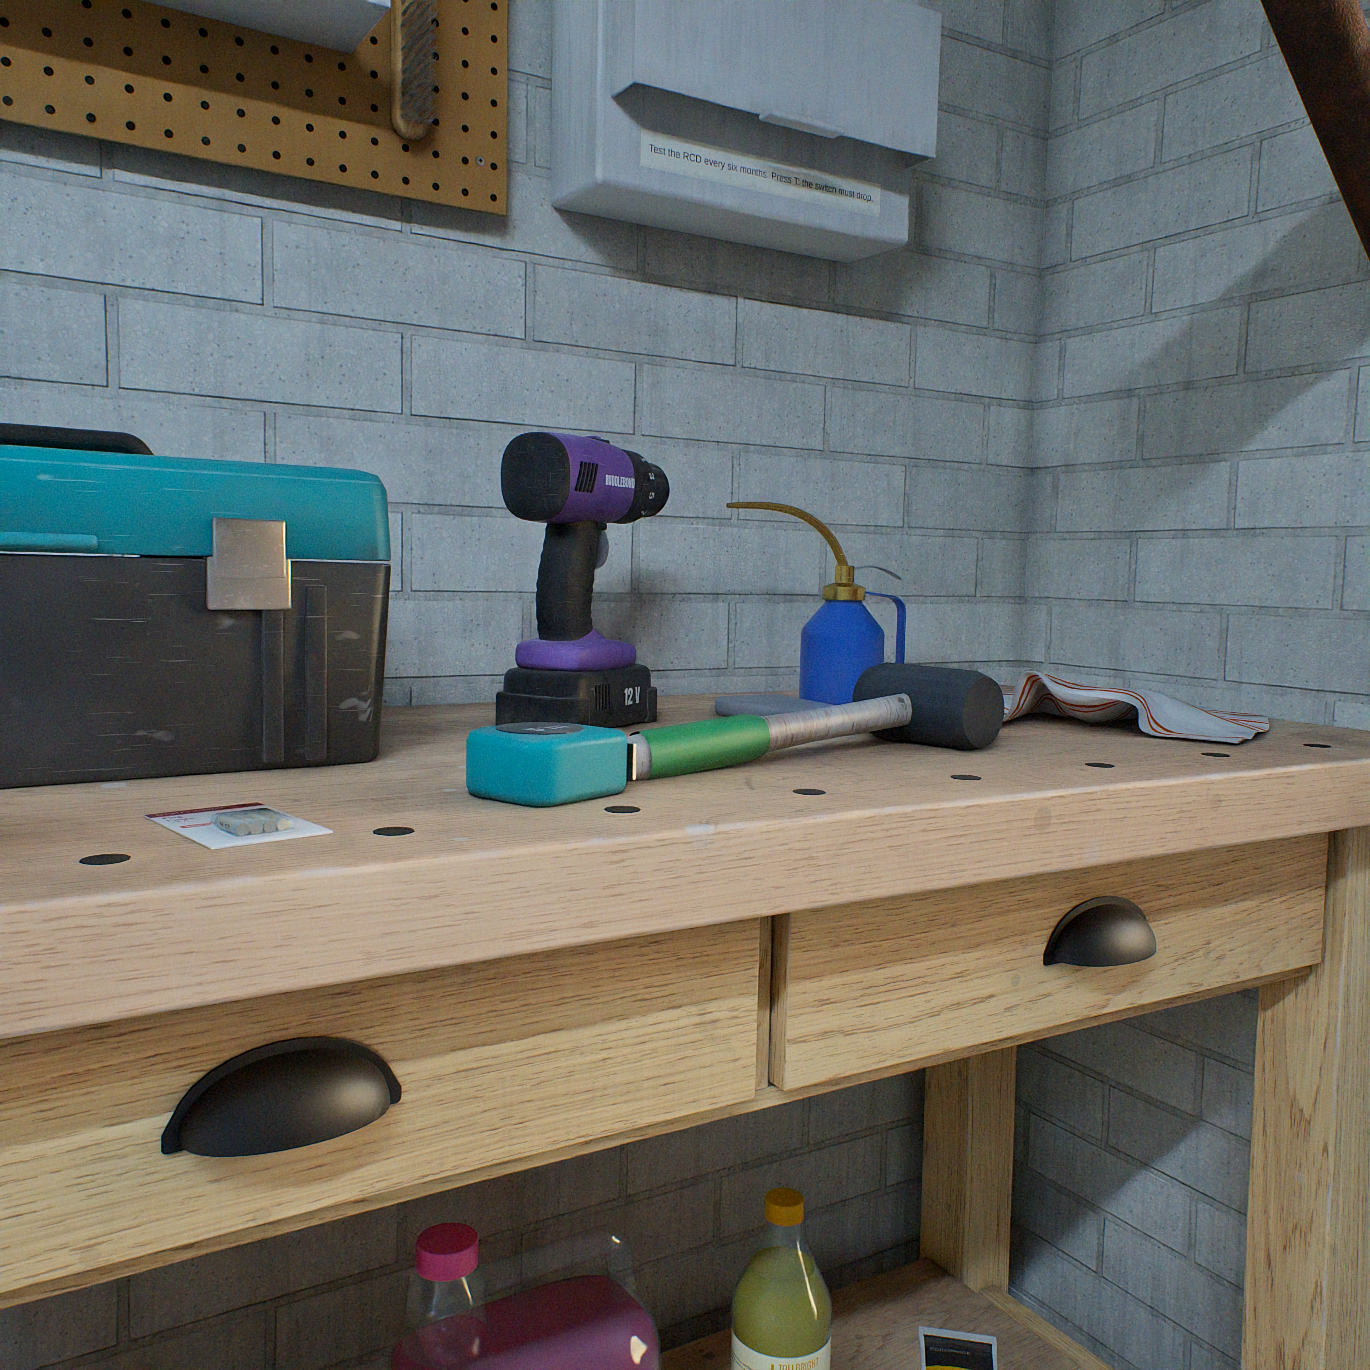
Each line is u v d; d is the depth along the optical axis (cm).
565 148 107.5
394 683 106.9
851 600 114.0
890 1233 143.0
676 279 118.0
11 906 44.6
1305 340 116.0
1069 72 138.8
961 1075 133.5
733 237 118.7
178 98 92.3
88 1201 52.0
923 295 134.0
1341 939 97.3
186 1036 53.4
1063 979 82.4
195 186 95.6
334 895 50.5
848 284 128.6
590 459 90.9
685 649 122.0
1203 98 124.7
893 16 111.7
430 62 98.5
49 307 91.2
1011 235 139.8
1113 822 75.2
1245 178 120.9
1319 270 114.8
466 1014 60.1
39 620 65.4
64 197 91.2
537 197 110.0
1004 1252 137.4
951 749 88.1
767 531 125.9
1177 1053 129.8
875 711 85.8
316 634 73.0
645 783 71.4
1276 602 119.0
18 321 90.3
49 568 65.3
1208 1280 127.6
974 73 135.0
